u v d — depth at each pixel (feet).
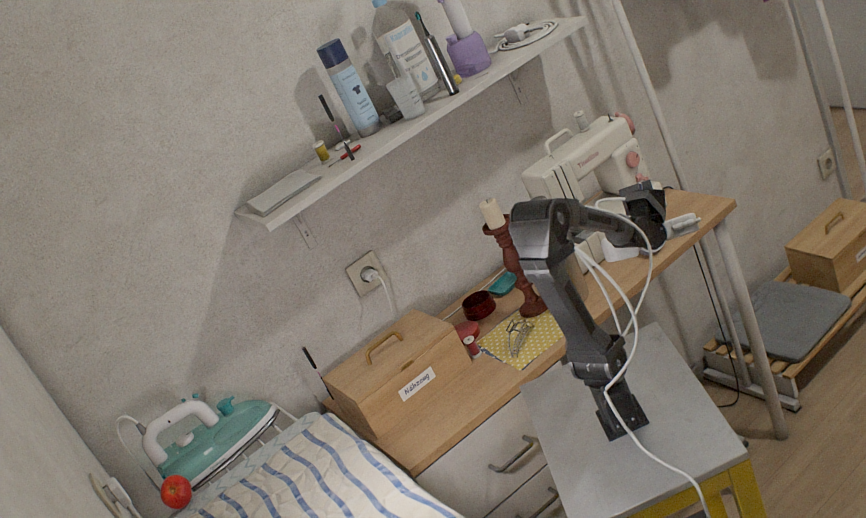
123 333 6.155
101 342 6.088
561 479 4.954
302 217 6.659
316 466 5.247
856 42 11.634
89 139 5.803
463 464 5.949
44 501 3.299
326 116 6.604
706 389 8.891
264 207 6.029
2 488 2.754
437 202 7.191
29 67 5.518
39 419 4.676
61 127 5.696
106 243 5.987
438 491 5.891
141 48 5.857
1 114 5.485
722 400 8.637
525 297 6.683
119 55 5.794
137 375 6.256
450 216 7.272
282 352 6.775
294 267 6.700
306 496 5.027
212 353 6.505
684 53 8.192
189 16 5.974
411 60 6.446
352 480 4.965
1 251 5.643
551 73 7.499
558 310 4.754
